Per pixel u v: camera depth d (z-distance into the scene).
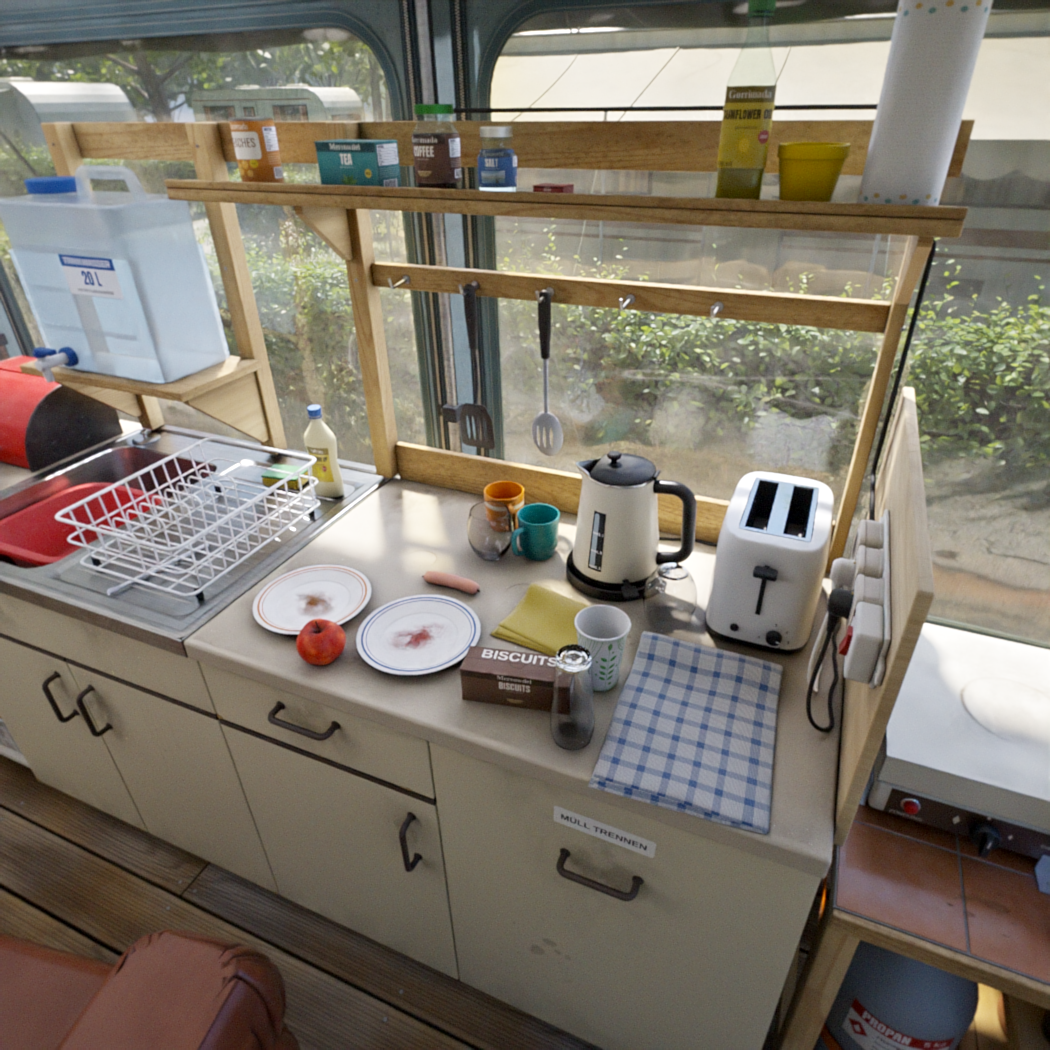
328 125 1.236
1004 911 0.879
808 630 1.076
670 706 0.994
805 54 4.749
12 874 1.698
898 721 0.984
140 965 0.923
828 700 1.001
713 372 3.462
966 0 0.757
